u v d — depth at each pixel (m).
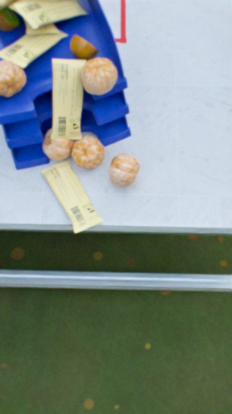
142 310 1.661
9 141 1.009
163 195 1.049
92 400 1.549
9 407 1.543
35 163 1.075
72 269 1.720
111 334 1.630
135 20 1.245
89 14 1.068
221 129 1.113
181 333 1.629
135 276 1.482
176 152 1.091
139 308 1.663
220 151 1.090
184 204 1.040
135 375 1.577
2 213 1.036
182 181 1.062
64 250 1.749
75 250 1.748
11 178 1.069
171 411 1.534
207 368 1.584
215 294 1.680
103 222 1.025
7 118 0.956
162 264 1.724
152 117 1.128
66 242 1.761
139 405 1.542
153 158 1.085
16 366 1.592
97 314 1.657
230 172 1.069
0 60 1.020
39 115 1.039
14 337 1.629
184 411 1.533
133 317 1.652
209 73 1.176
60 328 1.639
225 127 1.115
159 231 1.048
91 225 1.010
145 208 1.037
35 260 1.735
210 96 1.150
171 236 1.766
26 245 1.758
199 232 1.076
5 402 1.549
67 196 1.029
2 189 1.058
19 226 1.043
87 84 0.933
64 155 1.049
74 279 1.489
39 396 1.555
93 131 1.111
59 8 1.003
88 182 1.063
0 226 1.046
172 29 1.232
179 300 1.673
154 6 1.263
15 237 1.770
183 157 1.085
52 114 1.048
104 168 1.076
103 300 1.676
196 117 1.127
